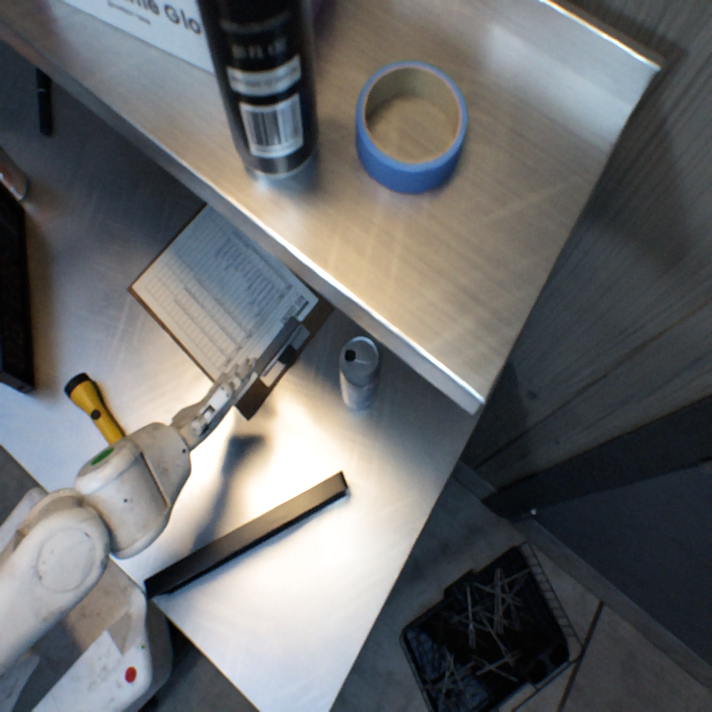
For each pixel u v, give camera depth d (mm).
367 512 815
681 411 674
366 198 376
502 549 1653
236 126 335
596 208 547
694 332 572
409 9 429
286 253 373
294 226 369
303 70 306
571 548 1434
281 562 793
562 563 1600
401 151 388
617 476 923
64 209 971
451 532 1668
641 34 400
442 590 1617
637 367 681
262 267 932
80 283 927
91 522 528
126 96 401
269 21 264
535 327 785
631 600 1413
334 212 372
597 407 817
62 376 876
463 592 1615
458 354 342
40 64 435
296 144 347
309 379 877
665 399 701
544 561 1644
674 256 526
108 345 893
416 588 1618
